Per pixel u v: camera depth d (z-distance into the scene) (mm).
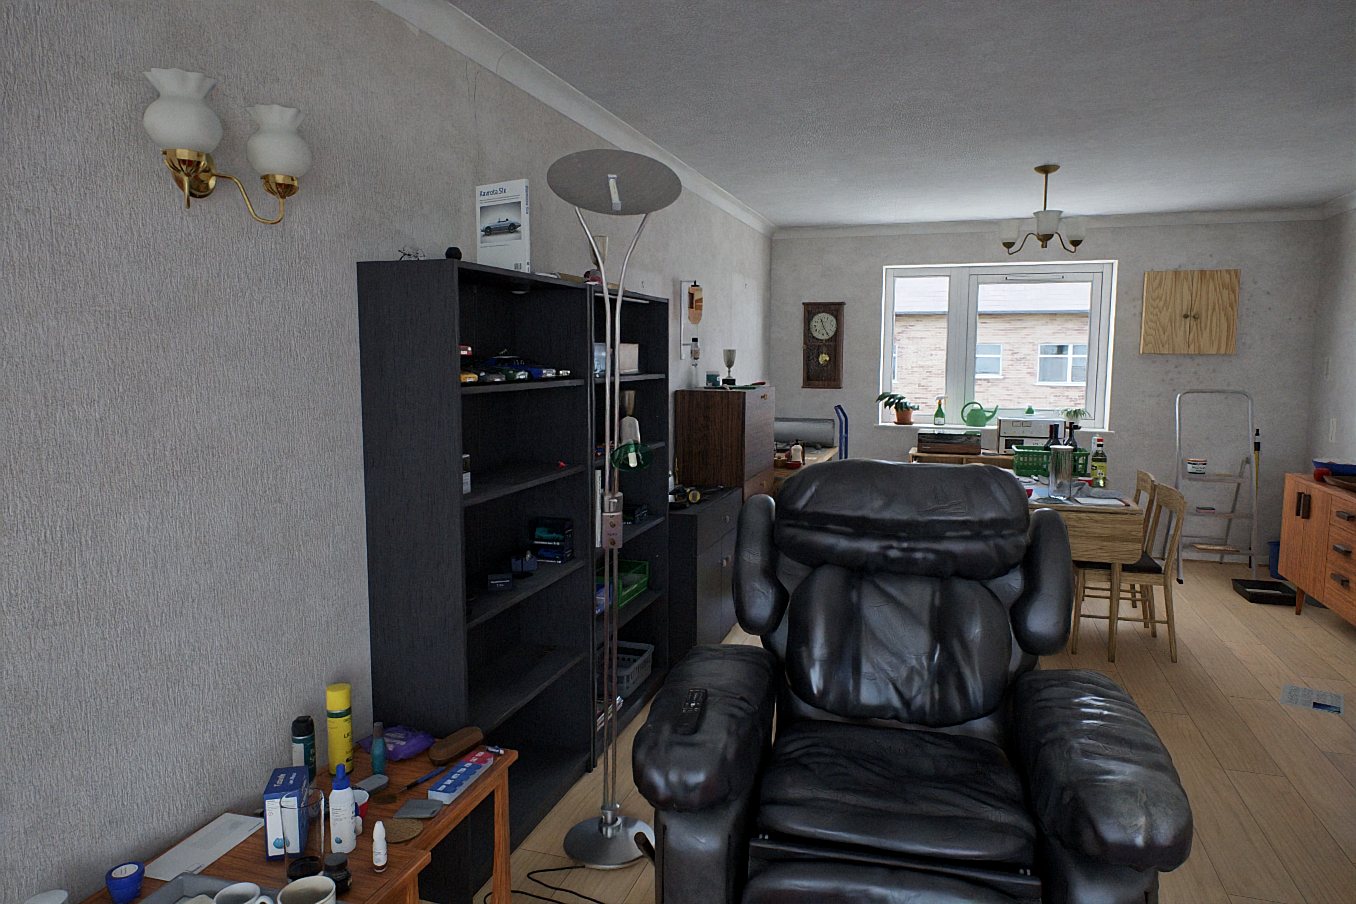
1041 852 1796
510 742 2991
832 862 1739
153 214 1624
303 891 1398
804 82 3076
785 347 6834
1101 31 2578
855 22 2515
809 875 1708
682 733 1839
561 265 3271
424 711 2242
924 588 2312
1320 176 4665
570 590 2956
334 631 2142
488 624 2819
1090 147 4030
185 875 1527
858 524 2342
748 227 6047
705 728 1867
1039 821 1799
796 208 5772
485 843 2430
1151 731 1858
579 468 2848
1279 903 2306
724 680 2103
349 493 2176
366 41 2175
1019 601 2392
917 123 3620
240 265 1823
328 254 2073
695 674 2144
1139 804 1574
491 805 2633
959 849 1711
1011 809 1849
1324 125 3626
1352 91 3156
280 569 1963
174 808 1716
